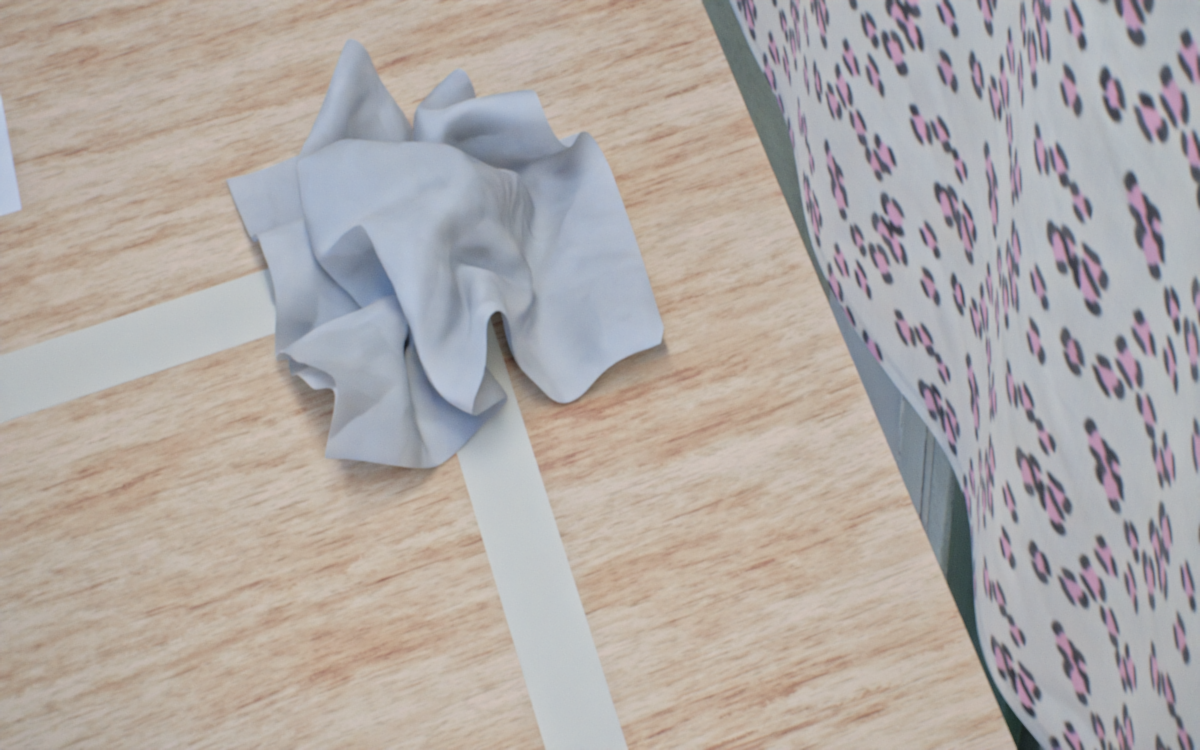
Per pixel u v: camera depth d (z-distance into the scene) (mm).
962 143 1084
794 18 1262
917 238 1163
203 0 1396
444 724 1162
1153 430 934
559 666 1175
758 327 1269
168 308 1289
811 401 1244
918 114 1113
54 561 1216
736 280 1284
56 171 1339
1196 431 877
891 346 1234
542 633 1184
